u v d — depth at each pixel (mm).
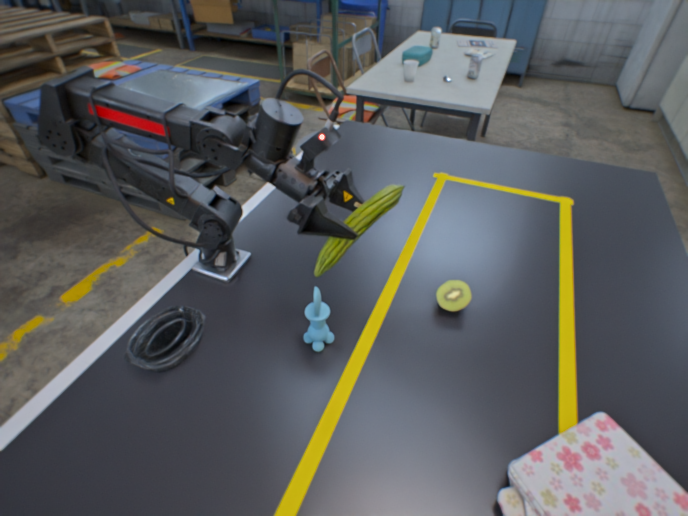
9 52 2843
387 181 1023
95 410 547
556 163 1102
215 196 690
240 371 595
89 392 568
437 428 530
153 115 559
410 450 508
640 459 465
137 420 537
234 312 683
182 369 597
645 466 459
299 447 510
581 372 597
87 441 515
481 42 2859
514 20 3985
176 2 5887
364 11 4415
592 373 595
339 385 578
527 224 883
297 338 642
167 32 6269
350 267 772
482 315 681
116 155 596
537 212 919
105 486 475
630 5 3922
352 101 2639
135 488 473
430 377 589
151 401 558
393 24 4884
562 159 1120
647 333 653
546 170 1071
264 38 5135
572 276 756
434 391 571
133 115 564
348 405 554
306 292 720
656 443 517
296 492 470
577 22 4165
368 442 516
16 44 2821
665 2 3442
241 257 775
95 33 3022
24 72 2874
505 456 503
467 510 457
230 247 731
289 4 5242
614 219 899
